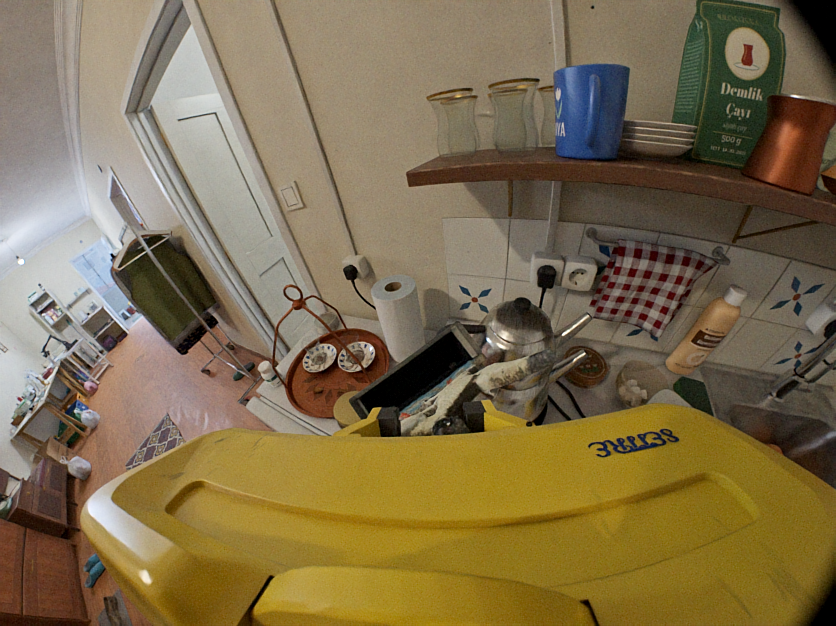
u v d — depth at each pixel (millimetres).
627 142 159
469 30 228
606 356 447
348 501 50
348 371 668
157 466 58
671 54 109
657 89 151
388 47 295
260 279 1626
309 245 790
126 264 1017
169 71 819
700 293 268
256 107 486
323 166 537
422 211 520
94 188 1835
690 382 291
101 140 984
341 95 397
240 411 1786
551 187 346
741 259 185
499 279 534
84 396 2808
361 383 654
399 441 75
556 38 179
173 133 894
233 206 1347
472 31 228
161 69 553
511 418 88
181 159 979
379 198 548
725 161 116
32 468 1189
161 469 58
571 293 453
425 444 70
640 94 171
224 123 1120
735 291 194
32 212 1569
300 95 417
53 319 2957
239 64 403
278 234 1699
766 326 186
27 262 2419
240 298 1554
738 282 204
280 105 461
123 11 303
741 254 182
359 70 345
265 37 337
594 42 159
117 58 463
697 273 228
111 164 1150
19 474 1029
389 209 557
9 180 860
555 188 336
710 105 94
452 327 216
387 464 63
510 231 444
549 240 405
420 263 628
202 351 2666
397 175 484
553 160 194
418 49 281
